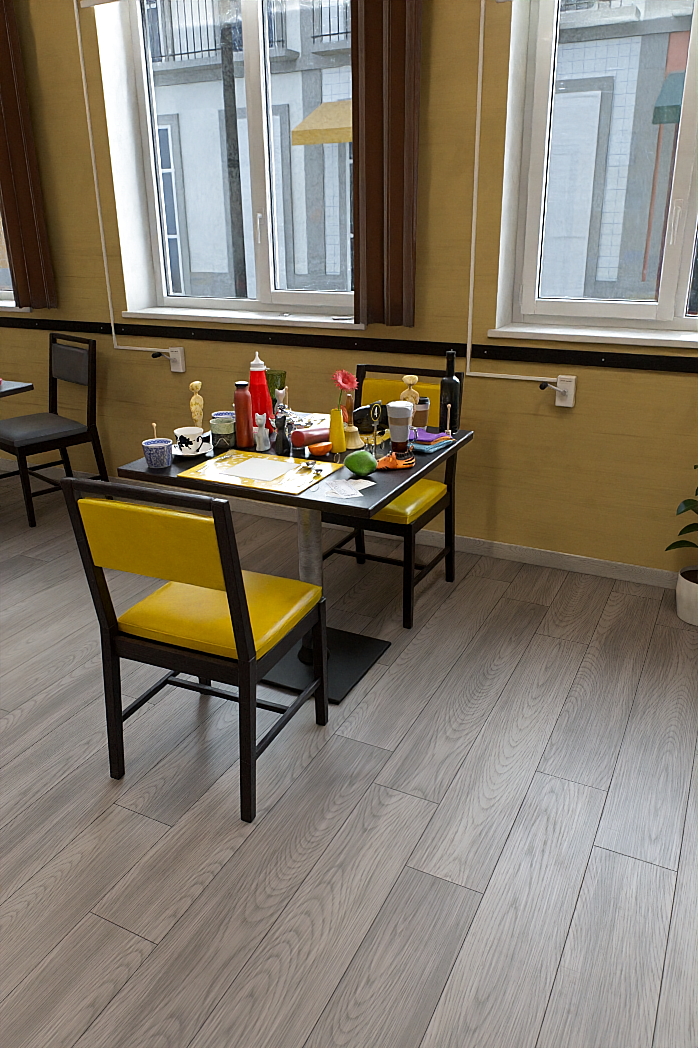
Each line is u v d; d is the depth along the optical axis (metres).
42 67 3.680
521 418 3.190
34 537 3.733
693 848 1.852
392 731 2.293
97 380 4.176
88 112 3.636
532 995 1.510
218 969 1.573
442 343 3.223
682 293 2.973
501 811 1.979
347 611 2.991
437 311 3.202
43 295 4.019
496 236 2.998
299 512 2.446
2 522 3.925
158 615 2.011
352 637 2.771
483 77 2.833
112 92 3.620
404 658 2.669
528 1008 1.485
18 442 3.703
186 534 1.714
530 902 1.715
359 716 2.364
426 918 1.681
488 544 3.428
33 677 2.591
